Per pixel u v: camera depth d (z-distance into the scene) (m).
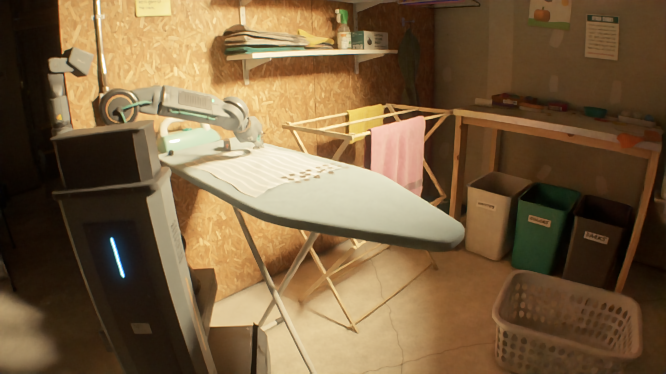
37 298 1.797
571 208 1.791
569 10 1.897
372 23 2.173
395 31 2.336
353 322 1.659
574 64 1.988
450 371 1.393
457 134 2.065
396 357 1.493
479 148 2.655
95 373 1.337
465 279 2.009
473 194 2.151
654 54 1.605
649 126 1.620
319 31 1.914
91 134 0.625
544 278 1.508
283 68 1.820
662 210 1.787
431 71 2.726
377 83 2.334
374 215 0.760
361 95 2.259
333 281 2.054
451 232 0.677
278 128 1.893
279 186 0.940
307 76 1.938
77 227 0.666
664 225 1.792
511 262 2.098
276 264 2.103
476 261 2.178
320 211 0.787
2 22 2.963
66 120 0.731
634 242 1.470
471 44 2.459
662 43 1.547
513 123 1.782
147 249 0.708
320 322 1.729
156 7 1.305
